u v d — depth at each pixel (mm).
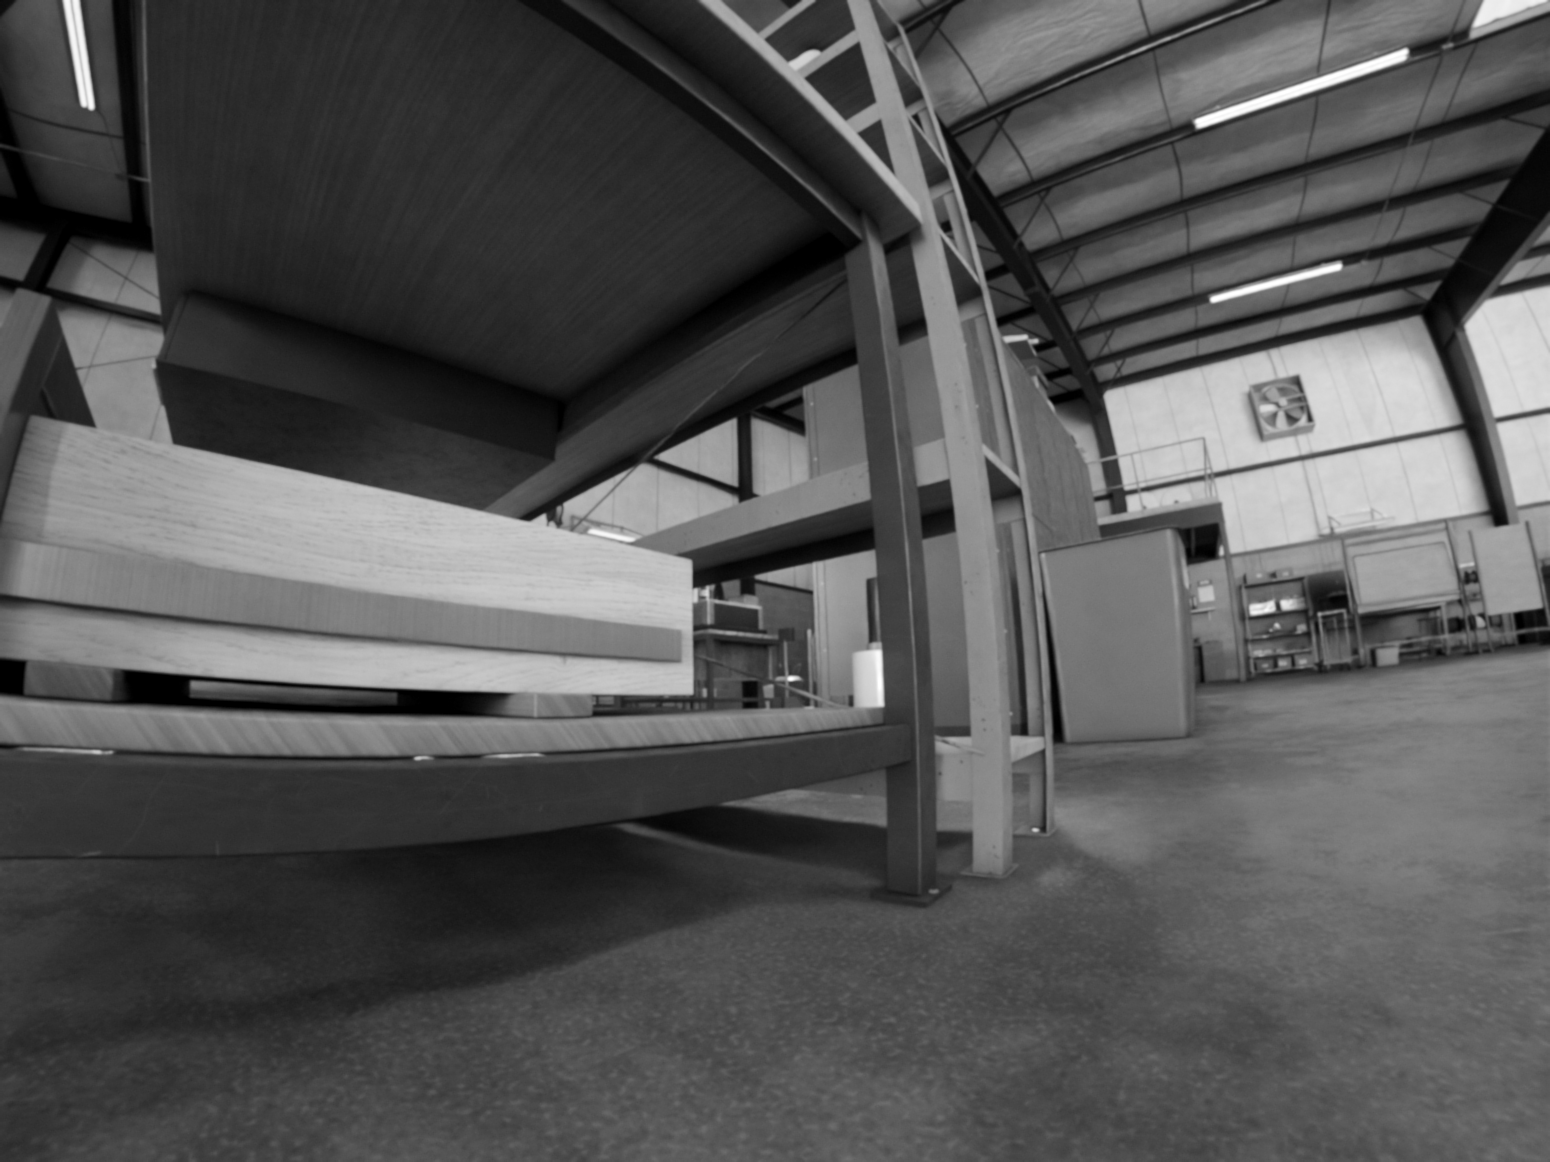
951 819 874
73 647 173
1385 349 6987
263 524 260
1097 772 1163
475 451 1043
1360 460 7476
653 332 933
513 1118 201
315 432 879
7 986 161
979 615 620
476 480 1187
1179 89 3778
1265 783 761
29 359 143
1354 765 725
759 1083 245
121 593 191
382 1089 201
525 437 1075
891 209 657
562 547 427
